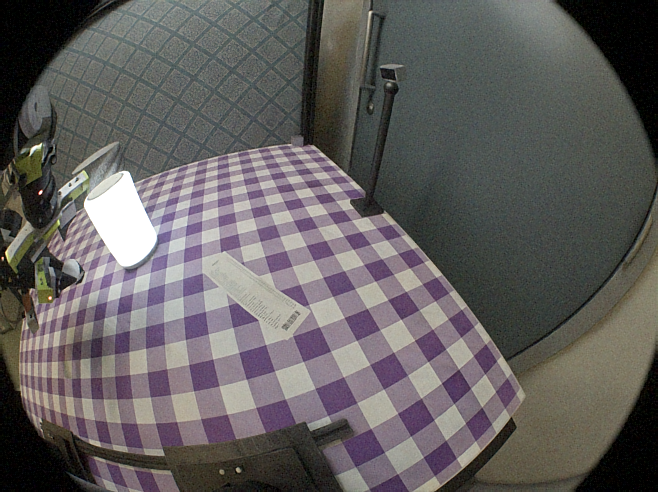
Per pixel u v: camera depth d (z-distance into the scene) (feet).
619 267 0.314
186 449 0.426
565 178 0.623
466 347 0.891
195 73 1.366
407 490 0.430
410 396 0.738
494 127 0.972
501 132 0.940
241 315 0.946
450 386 0.757
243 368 0.777
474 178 1.291
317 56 1.671
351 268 1.199
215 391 0.685
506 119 0.859
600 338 0.447
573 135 0.456
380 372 0.815
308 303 1.028
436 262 1.914
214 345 0.824
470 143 1.211
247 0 0.902
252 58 1.523
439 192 1.664
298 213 1.502
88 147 1.107
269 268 1.152
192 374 0.712
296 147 2.438
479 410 0.653
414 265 1.251
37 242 0.251
